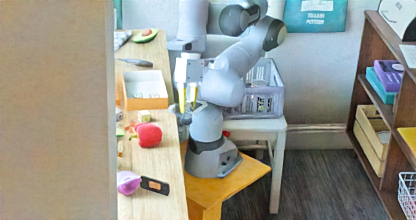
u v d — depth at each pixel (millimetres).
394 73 3275
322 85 3540
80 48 494
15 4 474
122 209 2034
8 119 517
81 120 522
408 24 2986
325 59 3469
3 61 494
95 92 512
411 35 3008
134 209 2036
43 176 544
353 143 3531
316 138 3673
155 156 2274
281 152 3079
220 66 2444
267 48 2530
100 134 530
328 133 3664
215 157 2465
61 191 552
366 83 3386
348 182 3464
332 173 3525
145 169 2210
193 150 2467
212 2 3271
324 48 3439
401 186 3186
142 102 2508
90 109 518
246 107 3138
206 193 2418
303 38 3402
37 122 520
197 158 2475
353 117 3593
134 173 2189
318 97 3573
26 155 533
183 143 2683
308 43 3418
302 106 3591
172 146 2328
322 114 3625
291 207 3277
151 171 2202
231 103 2320
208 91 2331
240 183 2475
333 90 3560
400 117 3002
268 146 3332
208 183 2468
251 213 3227
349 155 3671
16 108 513
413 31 2999
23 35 485
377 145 3263
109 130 561
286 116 3612
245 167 2561
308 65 3477
